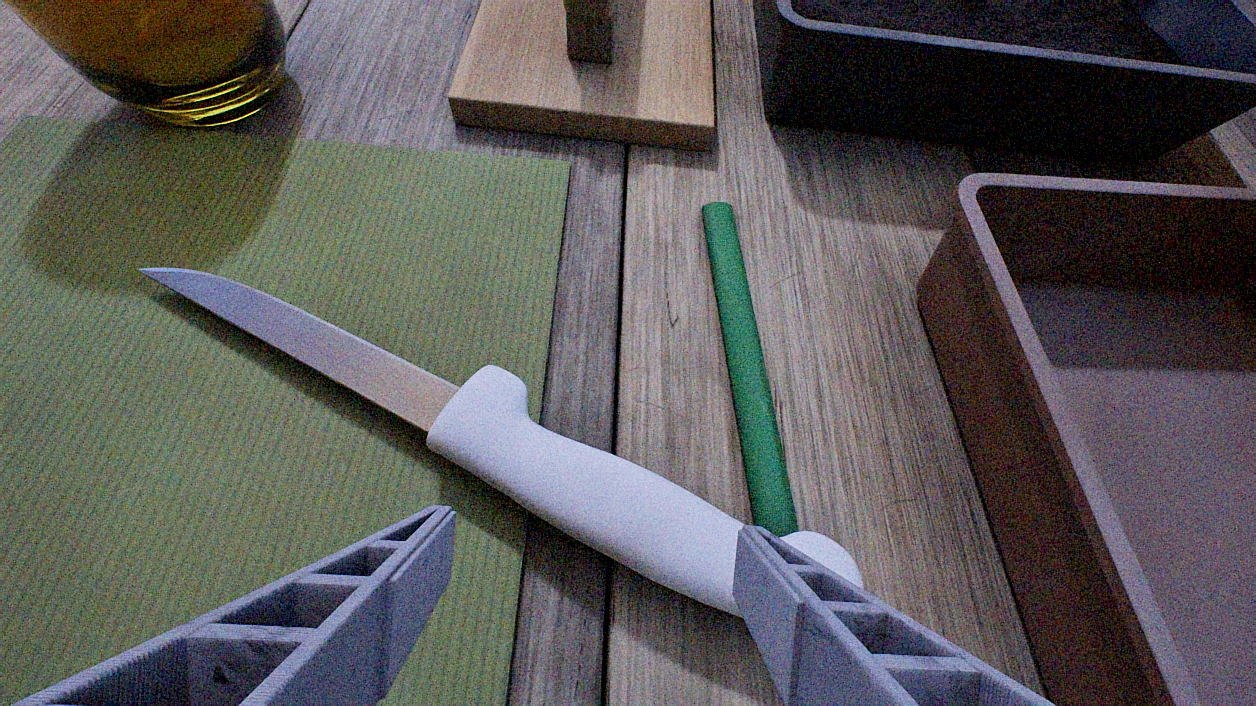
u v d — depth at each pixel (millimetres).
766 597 83
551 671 133
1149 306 208
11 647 124
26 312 165
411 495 148
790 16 193
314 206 196
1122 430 180
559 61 232
